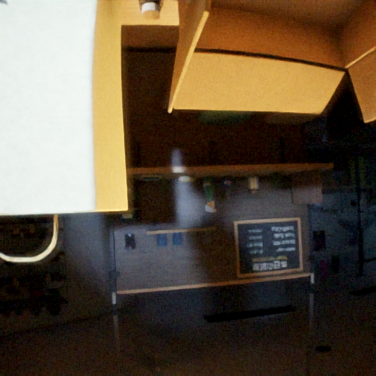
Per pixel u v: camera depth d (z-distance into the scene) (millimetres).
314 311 3222
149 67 1758
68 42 152
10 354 2370
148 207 1699
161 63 1771
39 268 3093
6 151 144
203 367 2205
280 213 1816
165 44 1777
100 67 175
